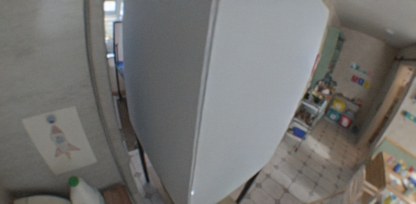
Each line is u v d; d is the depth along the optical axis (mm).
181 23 278
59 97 367
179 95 342
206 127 325
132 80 745
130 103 943
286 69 455
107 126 535
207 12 216
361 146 2448
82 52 370
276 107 548
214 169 458
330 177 1850
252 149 598
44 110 342
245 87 348
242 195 1204
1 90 216
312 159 2188
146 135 735
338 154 2319
